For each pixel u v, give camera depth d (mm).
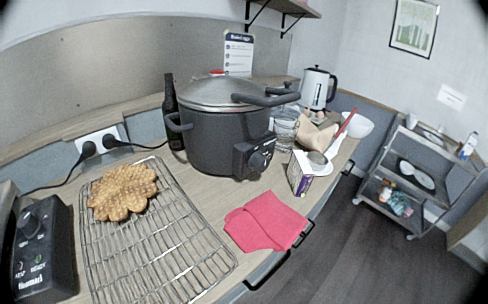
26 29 149
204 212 303
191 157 375
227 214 288
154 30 415
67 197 269
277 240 242
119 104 430
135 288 158
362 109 1450
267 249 248
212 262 224
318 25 977
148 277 187
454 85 676
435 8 544
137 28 378
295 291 778
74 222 227
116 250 210
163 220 277
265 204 289
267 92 327
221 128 297
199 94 291
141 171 337
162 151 457
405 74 1008
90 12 263
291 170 374
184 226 273
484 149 530
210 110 276
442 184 860
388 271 778
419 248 855
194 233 264
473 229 505
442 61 699
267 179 391
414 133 788
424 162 1065
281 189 366
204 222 285
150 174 333
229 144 319
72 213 241
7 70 148
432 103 889
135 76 448
